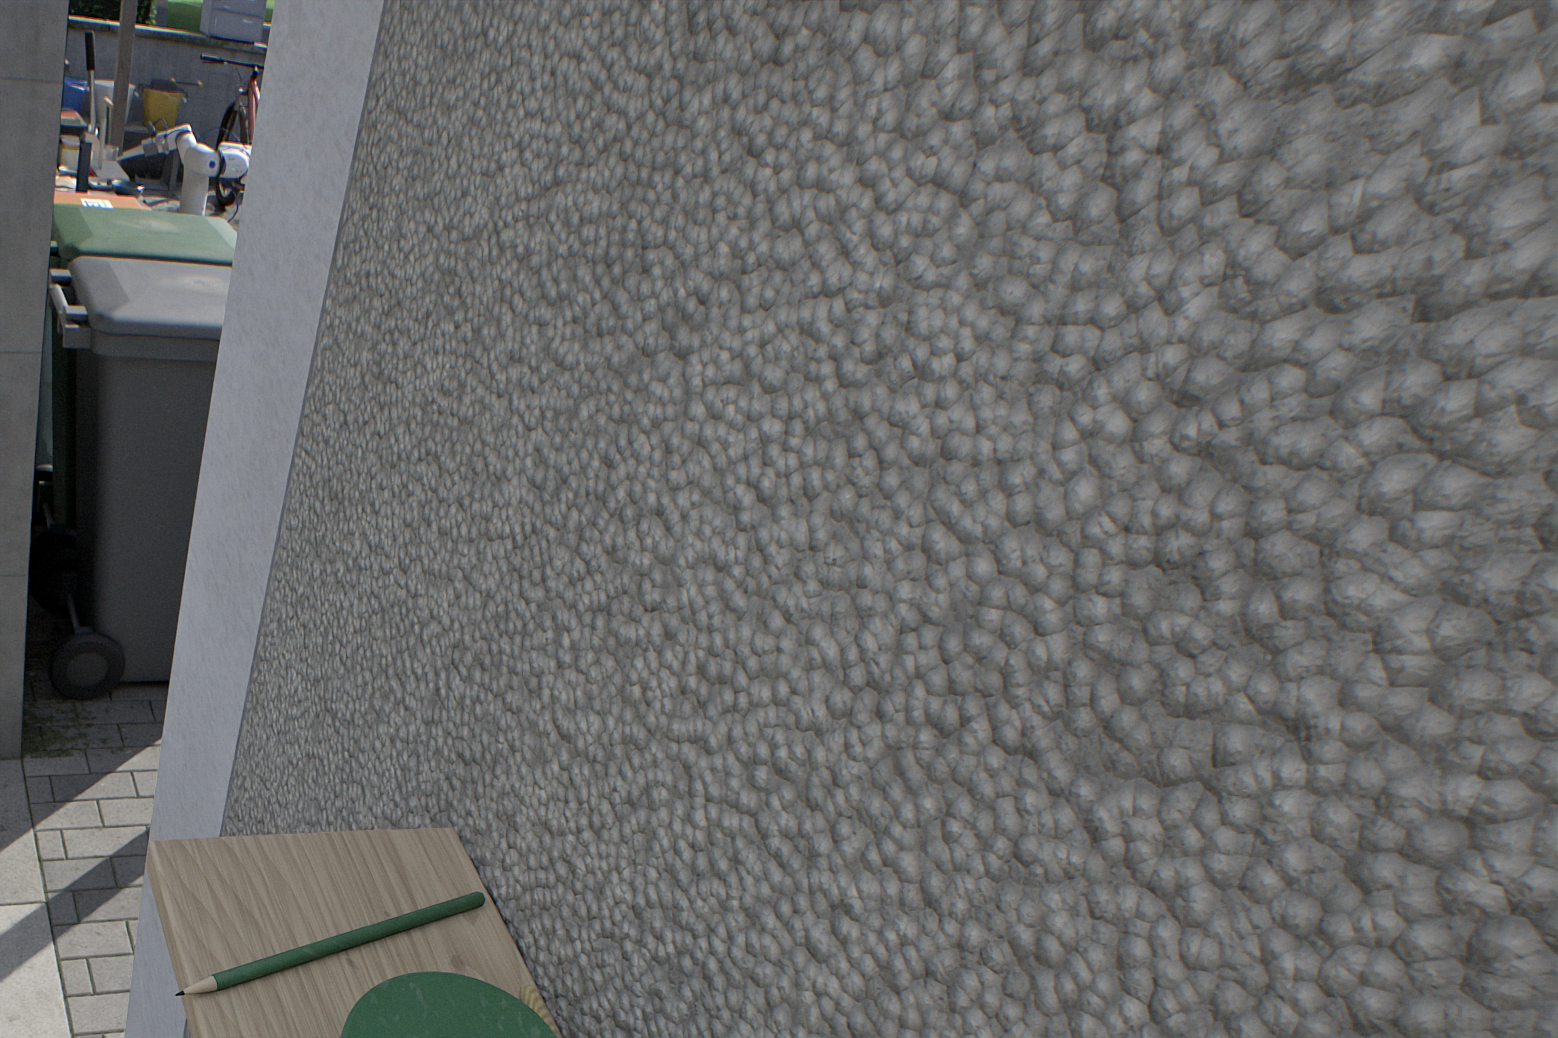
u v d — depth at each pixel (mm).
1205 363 217
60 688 2914
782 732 376
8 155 1741
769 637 375
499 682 562
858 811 346
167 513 2640
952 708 304
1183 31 215
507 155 484
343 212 676
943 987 318
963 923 309
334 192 682
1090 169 235
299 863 574
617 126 404
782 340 344
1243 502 214
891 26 279
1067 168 240
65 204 3086
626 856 474
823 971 368
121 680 3006
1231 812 226
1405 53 185
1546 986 176
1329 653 202
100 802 2718
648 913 463
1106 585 249
